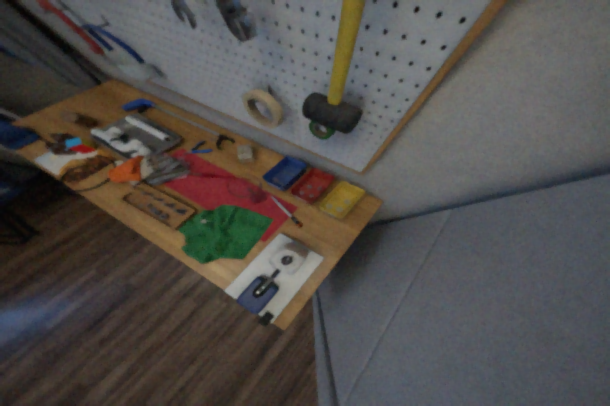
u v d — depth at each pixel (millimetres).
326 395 329
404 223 626
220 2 223
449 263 314
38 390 1045
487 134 276
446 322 241
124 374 1082
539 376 144
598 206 194
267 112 492
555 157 258
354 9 166
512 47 184
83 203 1551
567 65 177
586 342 137
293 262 431
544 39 170
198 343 1154
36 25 792
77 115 754
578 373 130
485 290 229
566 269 178
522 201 281
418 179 466
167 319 1206
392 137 345
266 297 502
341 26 182
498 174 332
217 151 779
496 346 180
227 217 639
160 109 864
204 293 1276
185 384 1069
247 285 543
